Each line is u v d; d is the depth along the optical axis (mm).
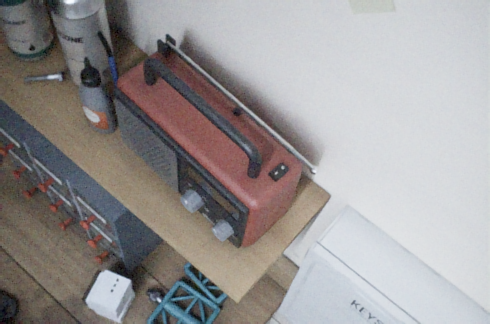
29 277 1025
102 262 1017
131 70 669
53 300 1010
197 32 713
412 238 704
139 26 803
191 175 651
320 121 666
